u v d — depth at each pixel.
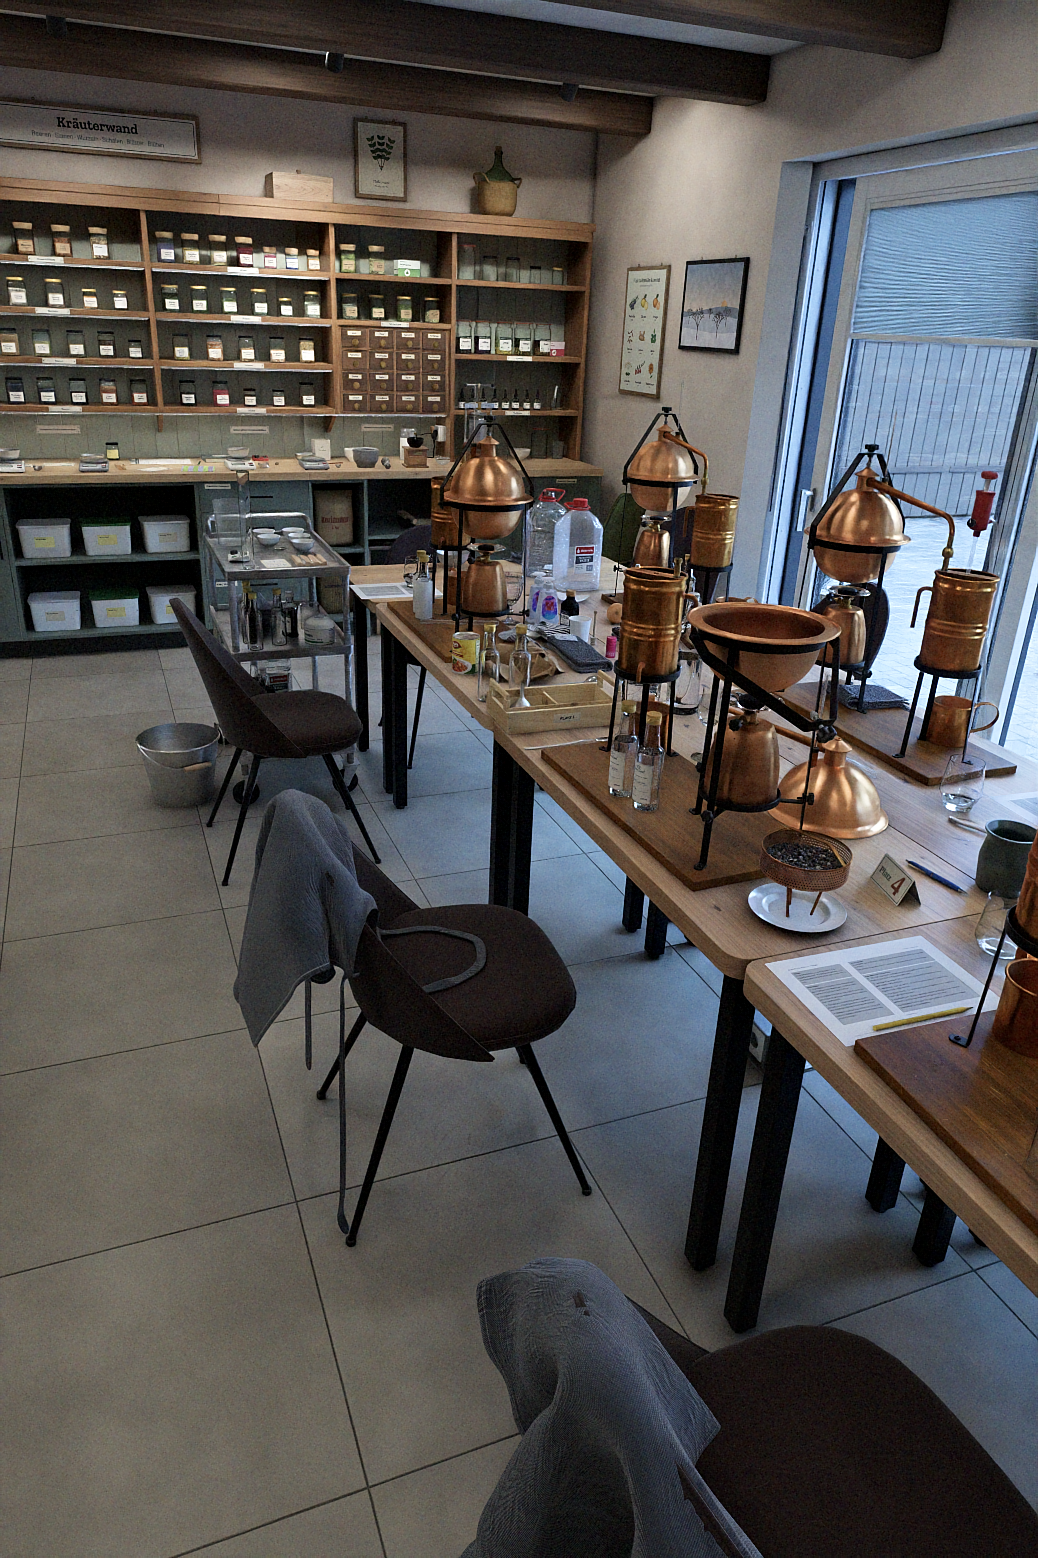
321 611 4.081
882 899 1.815
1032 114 3.233
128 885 3.225
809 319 4.539
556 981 2.029
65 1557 1.492
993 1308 1.937
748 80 4.330
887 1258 2.032
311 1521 1.550
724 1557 0.780
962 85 3.442
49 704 4.644
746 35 4.040
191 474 5.118
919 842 2.026
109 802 3.756
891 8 3.392
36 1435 1.651
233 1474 1.608
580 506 3.713
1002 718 3.808
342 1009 1.831
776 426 4.704
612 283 5.807
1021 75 3.230
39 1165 2.167
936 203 3.791
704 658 1.719
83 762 4.073
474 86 4.888
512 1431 1.687
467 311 5.876
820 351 4.595
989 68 3.336
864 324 4.219
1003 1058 1.394
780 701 1.674
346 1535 1.534
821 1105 2.428
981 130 3.513
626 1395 0.836
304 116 5.233
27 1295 1.883
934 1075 1.356
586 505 3.724
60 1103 2.337
